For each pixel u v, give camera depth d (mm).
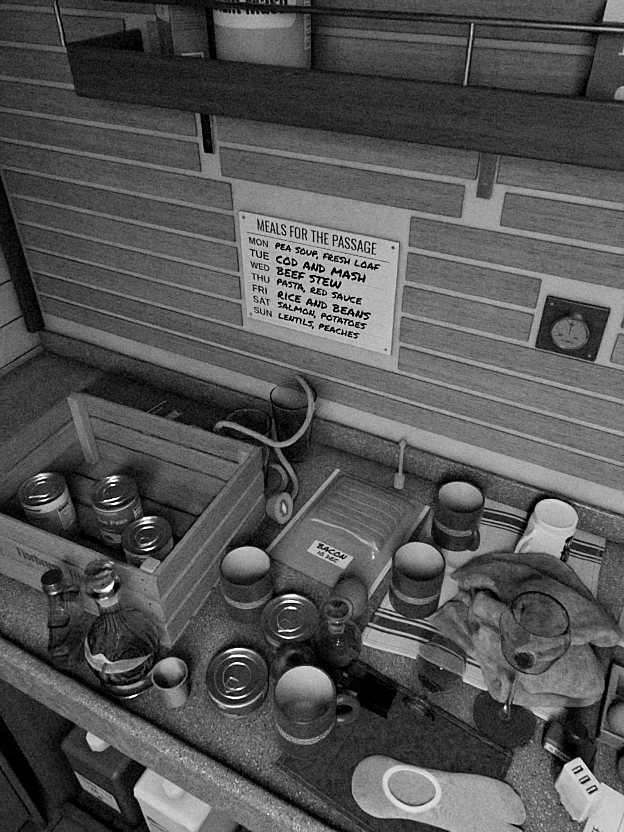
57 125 1234
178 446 1186
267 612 1000
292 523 1185
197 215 1196
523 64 820
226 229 1182
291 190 1079
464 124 733
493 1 798
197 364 1428
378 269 1077
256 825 830
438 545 1143
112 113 1159
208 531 998
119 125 1171
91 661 883
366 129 788
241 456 1091
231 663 933
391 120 769
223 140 1083
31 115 1257
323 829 771
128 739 885
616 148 676
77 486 1255
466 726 891
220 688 904
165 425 1166
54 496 1085
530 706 913
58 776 1583
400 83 741
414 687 940
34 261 1490
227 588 980
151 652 901
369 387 1229
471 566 1074
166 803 1397
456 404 1156
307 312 1197
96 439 1286
